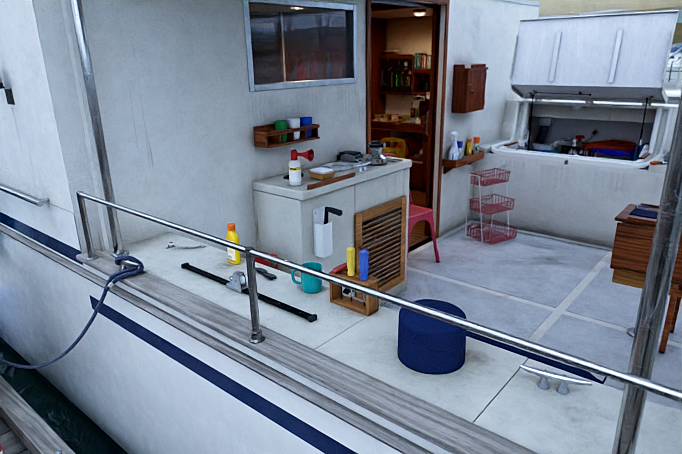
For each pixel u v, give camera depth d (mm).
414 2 3937
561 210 4588
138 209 2382
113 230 2190
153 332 1954
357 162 3319
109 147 2220
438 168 4488
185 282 1953
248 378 1595
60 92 2027
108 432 2681
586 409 1218
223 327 1581
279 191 2741
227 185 2752
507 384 1316
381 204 3229
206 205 2672
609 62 4341
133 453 2506
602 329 3111
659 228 840
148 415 2204
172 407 2021
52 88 2002
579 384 1252
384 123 6338
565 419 1186
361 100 3482
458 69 4316
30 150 2295
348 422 1305
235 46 2615
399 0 3788
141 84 2274
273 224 2849
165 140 2418
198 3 2409
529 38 4742
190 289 1893
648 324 887
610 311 3323
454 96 4403
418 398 1238
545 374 1284
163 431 2143
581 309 3356
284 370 1458
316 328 1604
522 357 1431
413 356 1367
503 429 1159
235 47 2617
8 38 2125
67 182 2120
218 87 2586
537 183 4664
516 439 1128
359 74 3412
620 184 4220
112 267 2056
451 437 1110
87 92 2005
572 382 1257
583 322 3195
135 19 2197
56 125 2042
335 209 2692
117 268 2045
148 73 2289
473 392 1287
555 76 4628
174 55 2368
